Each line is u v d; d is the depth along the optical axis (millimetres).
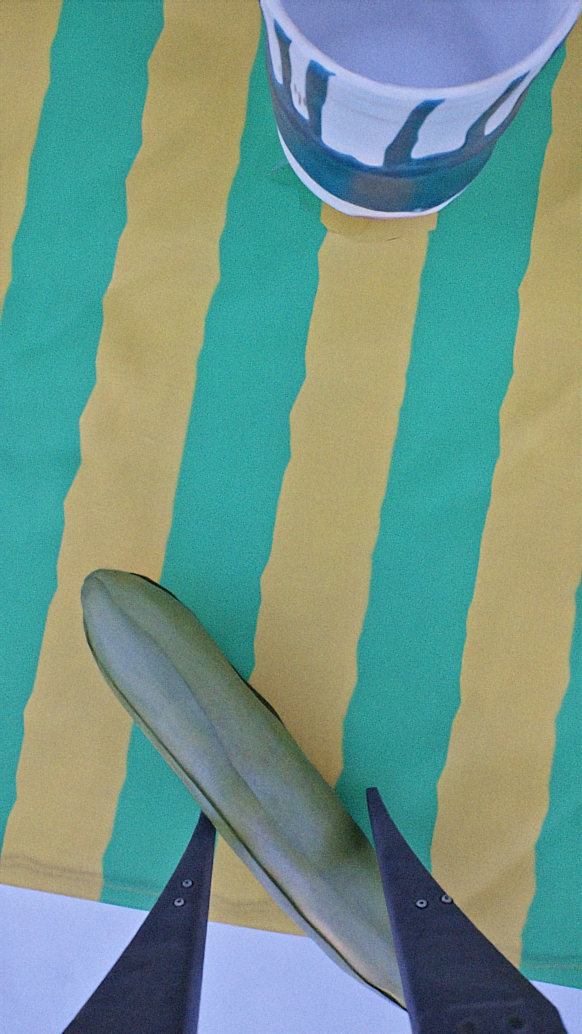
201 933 217
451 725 280
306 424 285
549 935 276
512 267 288
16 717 280
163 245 289
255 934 277
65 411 286
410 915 206
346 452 285
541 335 287
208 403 286
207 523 284
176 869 236
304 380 286
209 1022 275
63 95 292
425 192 246
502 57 246
